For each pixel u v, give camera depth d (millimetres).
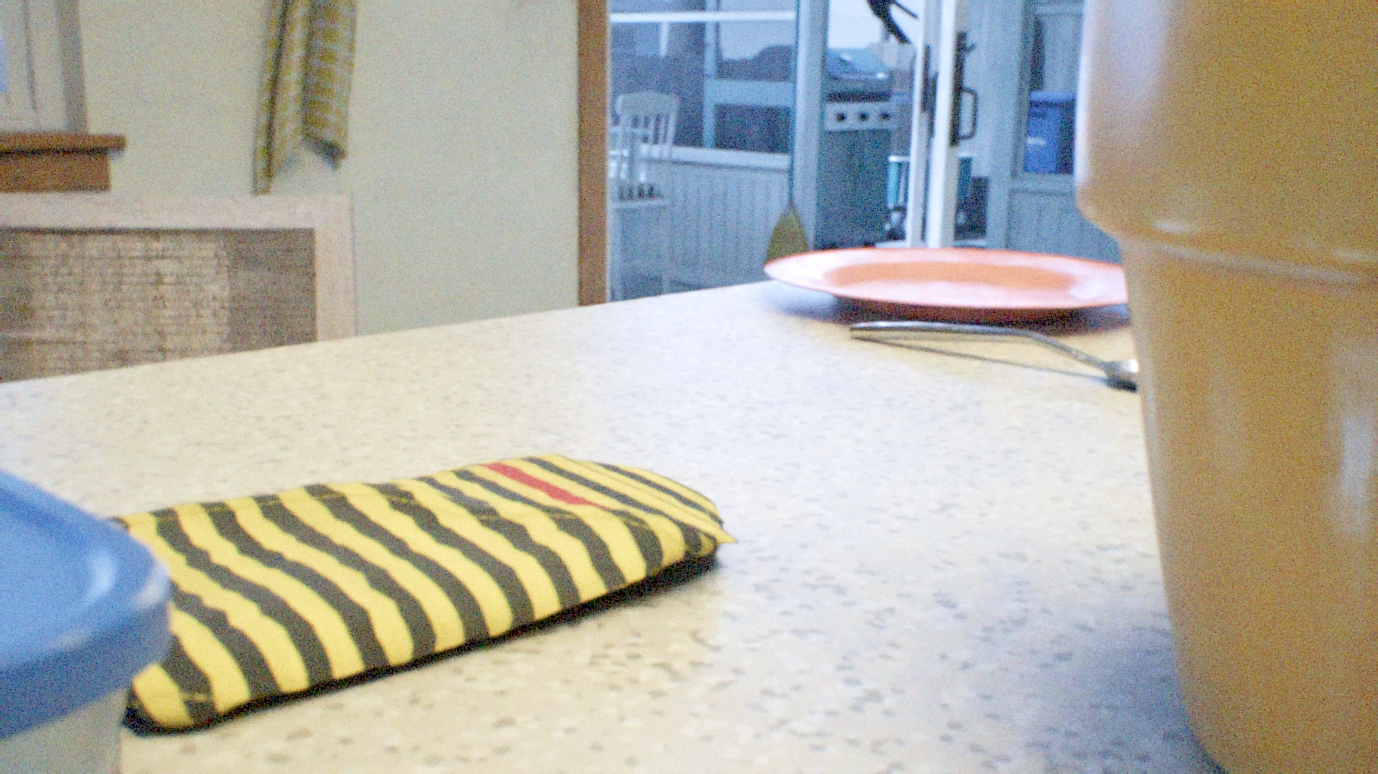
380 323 2300
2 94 1917
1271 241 185
